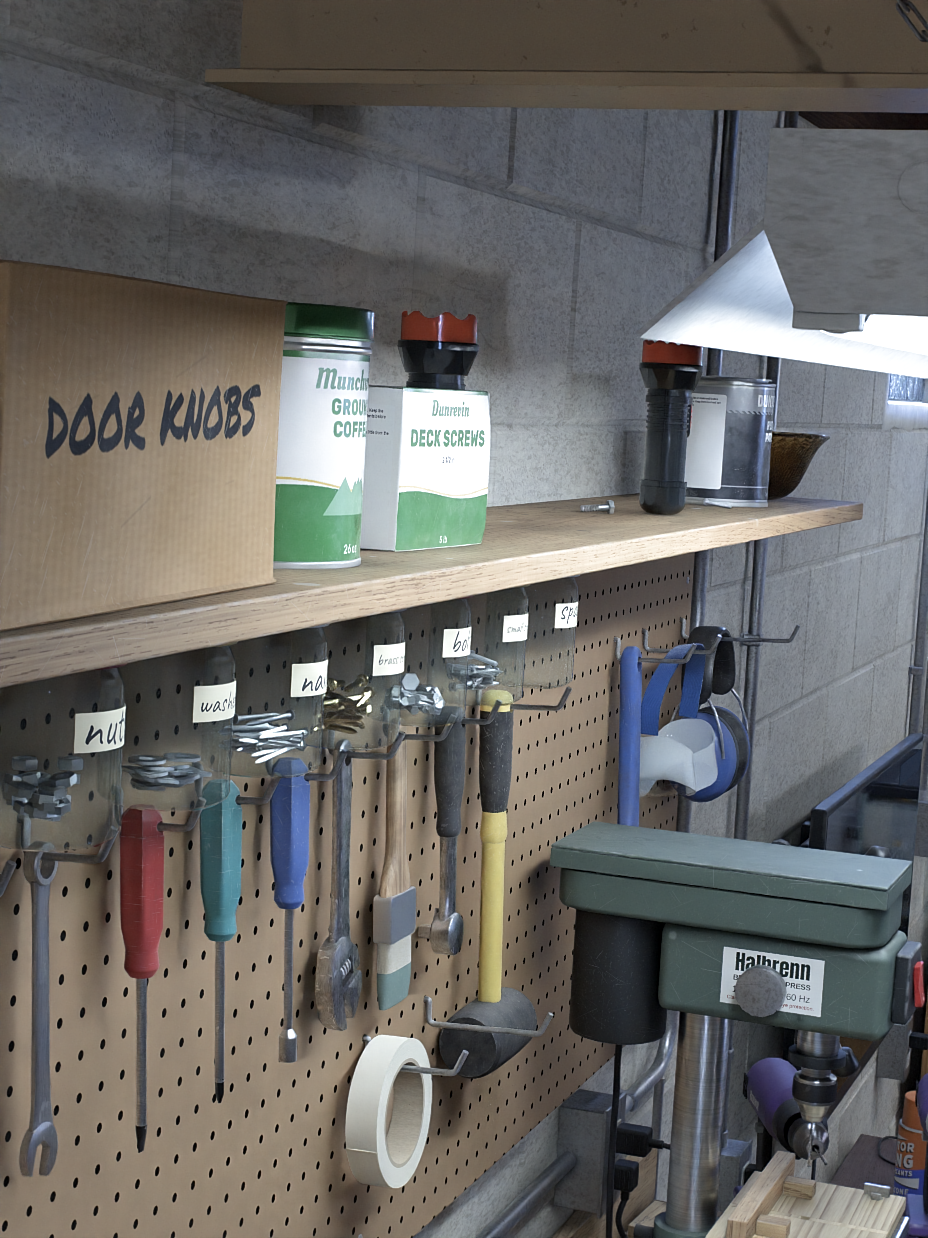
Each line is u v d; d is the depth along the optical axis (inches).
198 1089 57.10
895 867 78.90
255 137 57.59
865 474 142.57
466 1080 76.74
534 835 81.42
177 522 39.23
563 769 84.03
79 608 35.91
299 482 47.10
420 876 70.78
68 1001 50.41
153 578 38.49
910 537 162.22
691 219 97.90
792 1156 83.62
